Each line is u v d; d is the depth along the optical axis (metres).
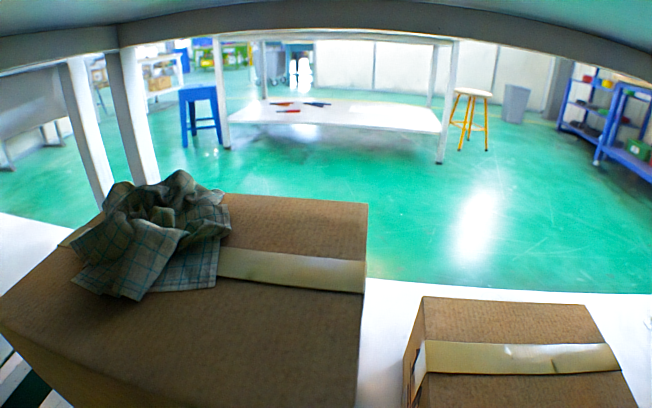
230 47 8.411
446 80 4.398
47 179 1.700
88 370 0.197
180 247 0.326
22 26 0.262
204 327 0.244
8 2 0.159
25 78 0.460
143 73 8.421
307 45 4.554
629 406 0.249
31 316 0.223
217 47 1.742
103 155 0.669
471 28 0.392
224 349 0.227
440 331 0.385
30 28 0.290
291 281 0.298
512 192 1.618
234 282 0.295
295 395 0.196
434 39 1.545
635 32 0.258
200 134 2.471
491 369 0.326
